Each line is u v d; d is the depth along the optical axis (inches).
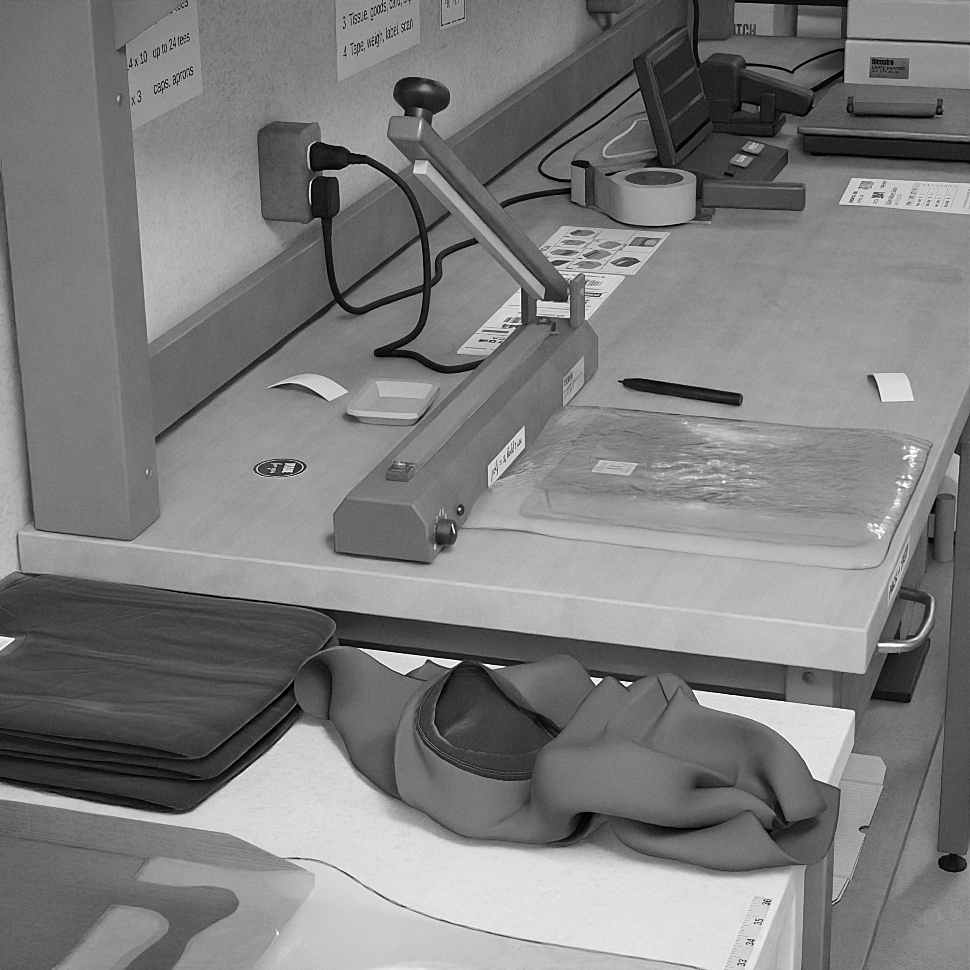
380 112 112.51
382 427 91.16
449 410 84.82
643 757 62.26
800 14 255.95
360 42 109.02
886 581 76.78
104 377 78.92
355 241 106.06
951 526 146.45
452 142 118.25
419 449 81.16
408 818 66.81
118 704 69.08
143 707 68.71
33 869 62.27
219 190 95.86
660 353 98.97
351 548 78.95
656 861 64.37
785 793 63.97
